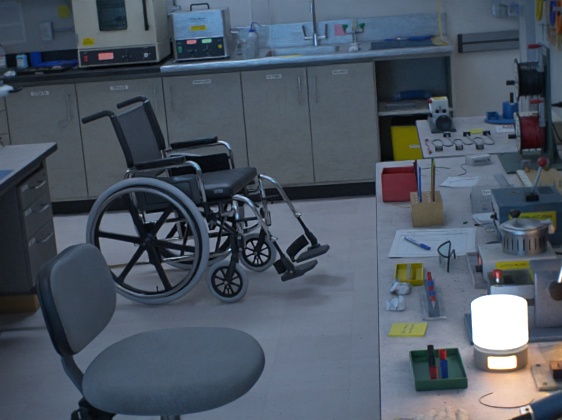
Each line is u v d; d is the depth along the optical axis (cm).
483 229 344.2
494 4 773.9
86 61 757.0
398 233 346.3
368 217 708.0
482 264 295.1
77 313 301.3
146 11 742.3
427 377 238.1
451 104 753.3
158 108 752.0
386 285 300.0
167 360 303.1
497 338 236.8
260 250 613.1
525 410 218.3
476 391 230.0
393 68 797.0
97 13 749.9
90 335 307.5
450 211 367.7
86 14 750.9
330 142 748.9
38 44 813.3
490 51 791.8
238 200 607.9
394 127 757.7
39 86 754.4
